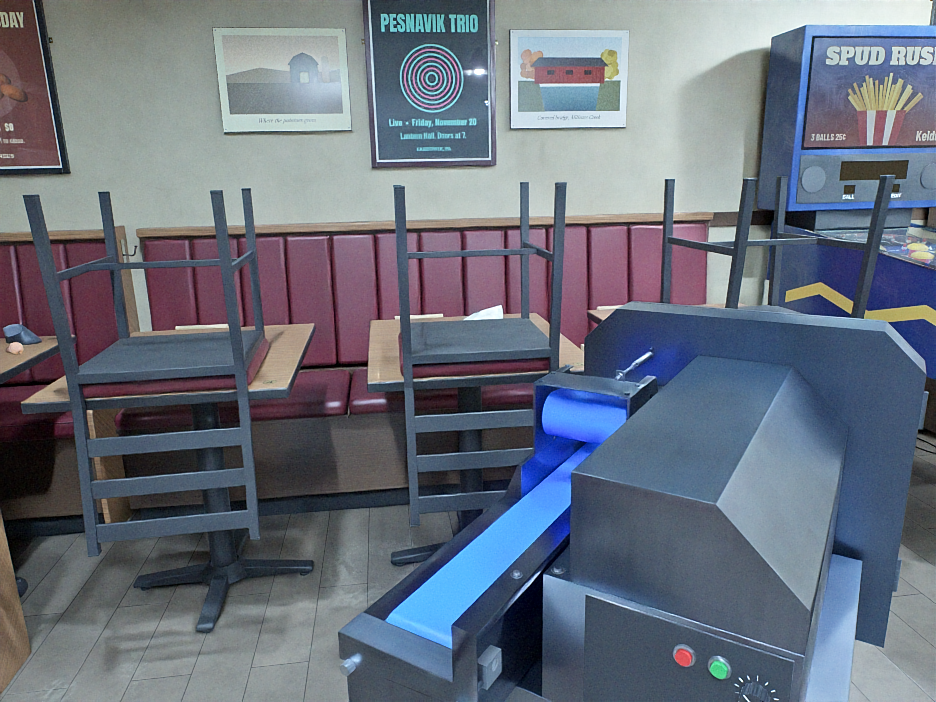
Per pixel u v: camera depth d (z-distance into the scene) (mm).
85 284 2620
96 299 2632
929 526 2373
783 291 2909
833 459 1044
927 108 2685
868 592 1257
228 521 1627
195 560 2259
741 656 748
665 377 1373
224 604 2019
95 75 2532
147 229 2619
